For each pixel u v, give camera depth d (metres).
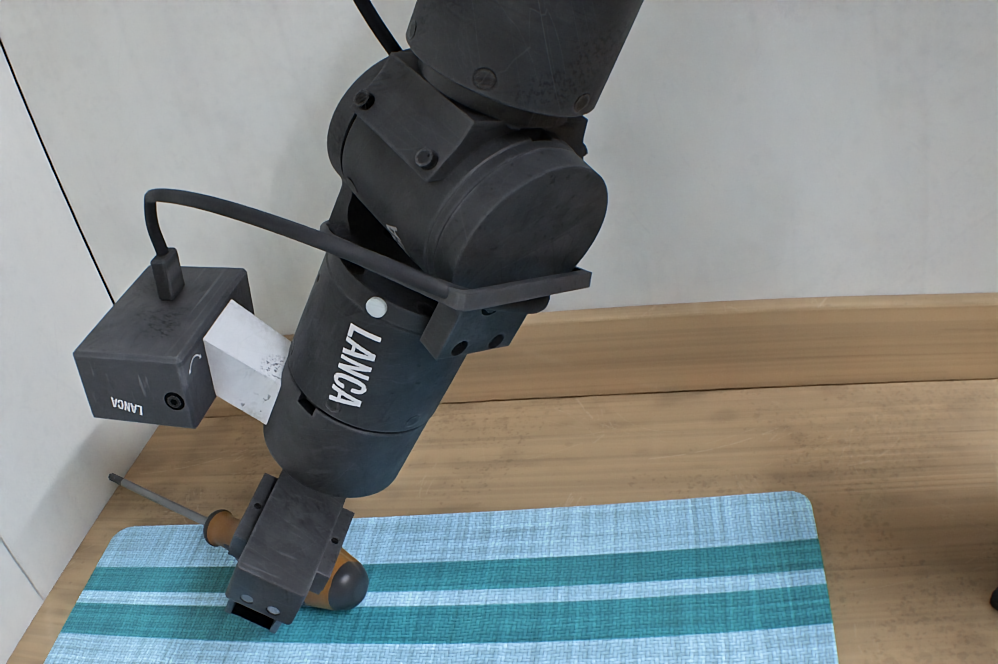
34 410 0.469
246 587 0.299
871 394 0.397
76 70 0.435
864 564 0.320
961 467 0.337
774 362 0.415
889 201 0.349
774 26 0.318
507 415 0.475
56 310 0.488
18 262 0.458
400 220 0.245
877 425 0.378
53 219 0.485
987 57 0.289
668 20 0.334
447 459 0.460
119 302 0.334
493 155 0.223
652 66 0.352
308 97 0.414
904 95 0.313
